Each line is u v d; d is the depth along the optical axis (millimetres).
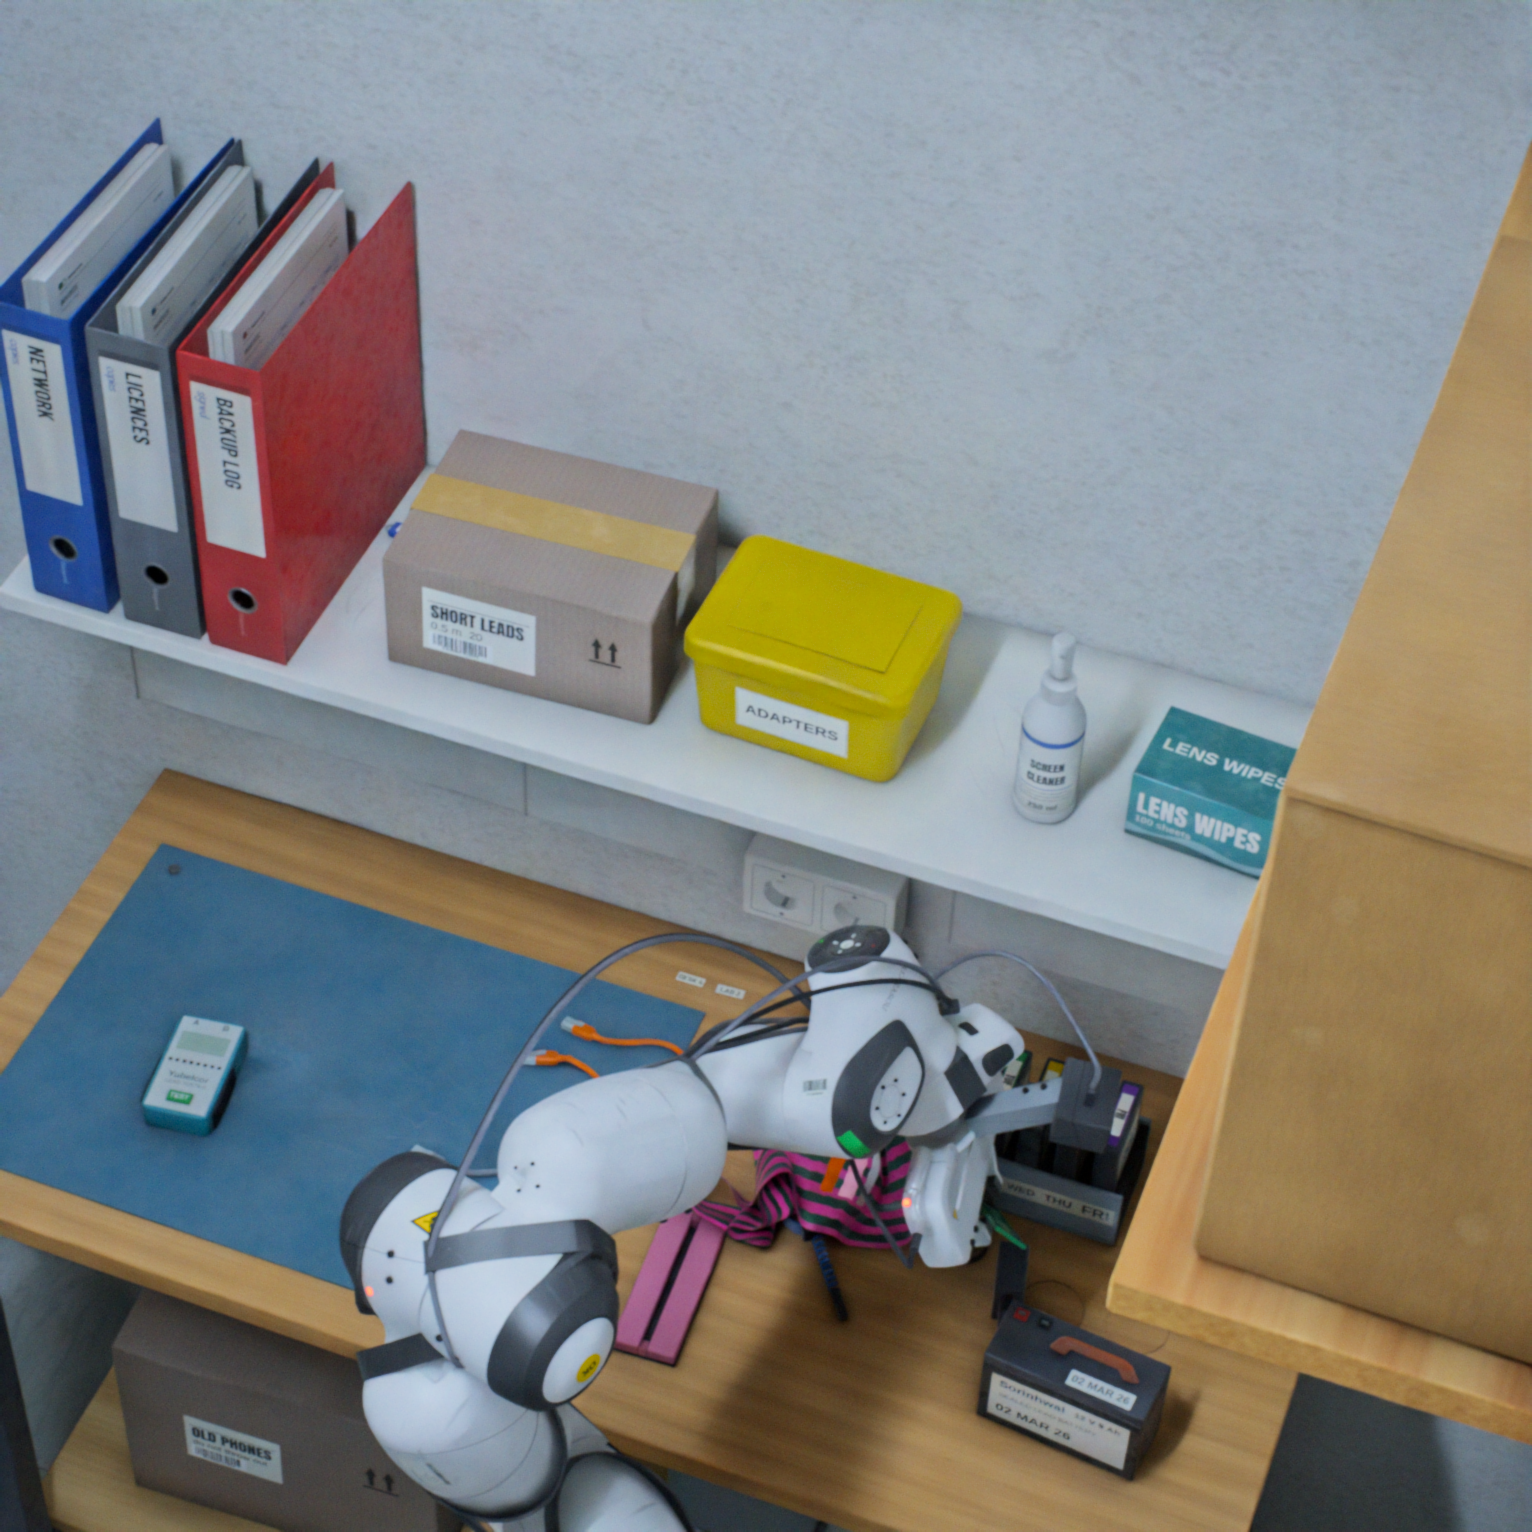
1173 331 2694
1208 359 2700
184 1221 3116
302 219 2836
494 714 2861
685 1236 3110
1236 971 1473
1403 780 1175
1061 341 2742
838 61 2639
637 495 2884
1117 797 2813
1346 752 1184
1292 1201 1315
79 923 3376
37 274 2773
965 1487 2939
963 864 2754
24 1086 3223
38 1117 3197
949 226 2706
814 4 2612
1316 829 1179
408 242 2897
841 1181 3112
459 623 2843
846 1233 3116
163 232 2801
